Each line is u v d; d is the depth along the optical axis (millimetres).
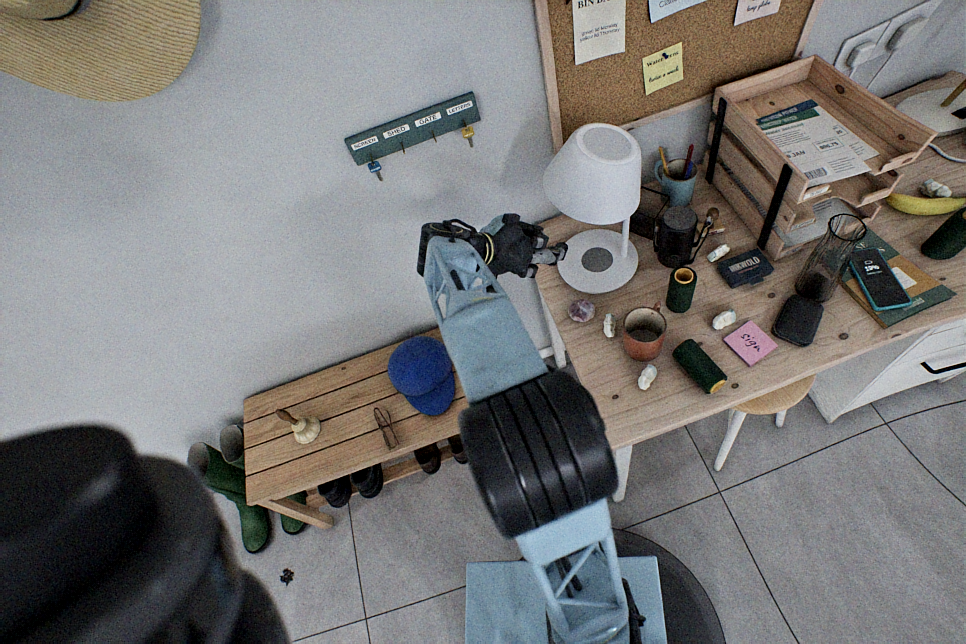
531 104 1047
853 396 1422
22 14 611
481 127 1057
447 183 1148
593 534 463
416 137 1016
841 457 1547
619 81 1049
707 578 1456
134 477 172
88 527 154
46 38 677
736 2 970
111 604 154
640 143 1221
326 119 943
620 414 1013
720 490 1576
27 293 1048
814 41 1115
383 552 1681
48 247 975
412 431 1399
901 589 1363
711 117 1217
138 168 900
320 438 1443
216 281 1176
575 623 596
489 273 655
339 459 1398
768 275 1108
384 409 1451
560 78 1005
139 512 172
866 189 1053
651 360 1060
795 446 1595
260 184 1010
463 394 1426
